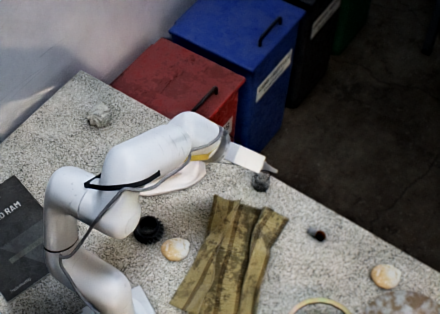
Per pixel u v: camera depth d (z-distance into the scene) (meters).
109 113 1.821
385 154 2.453
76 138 1.823
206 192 1.648
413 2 2.895
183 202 1.643
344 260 1.471
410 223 2.264
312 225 1.539
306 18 2.247
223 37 2.144
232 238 1.558
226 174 1.669
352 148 2.498
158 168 1.111
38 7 1.754
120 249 1.597
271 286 1.469
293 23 2.129
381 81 2.662
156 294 1.510
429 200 2.302
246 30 2.145
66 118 1.872
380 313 1.372
